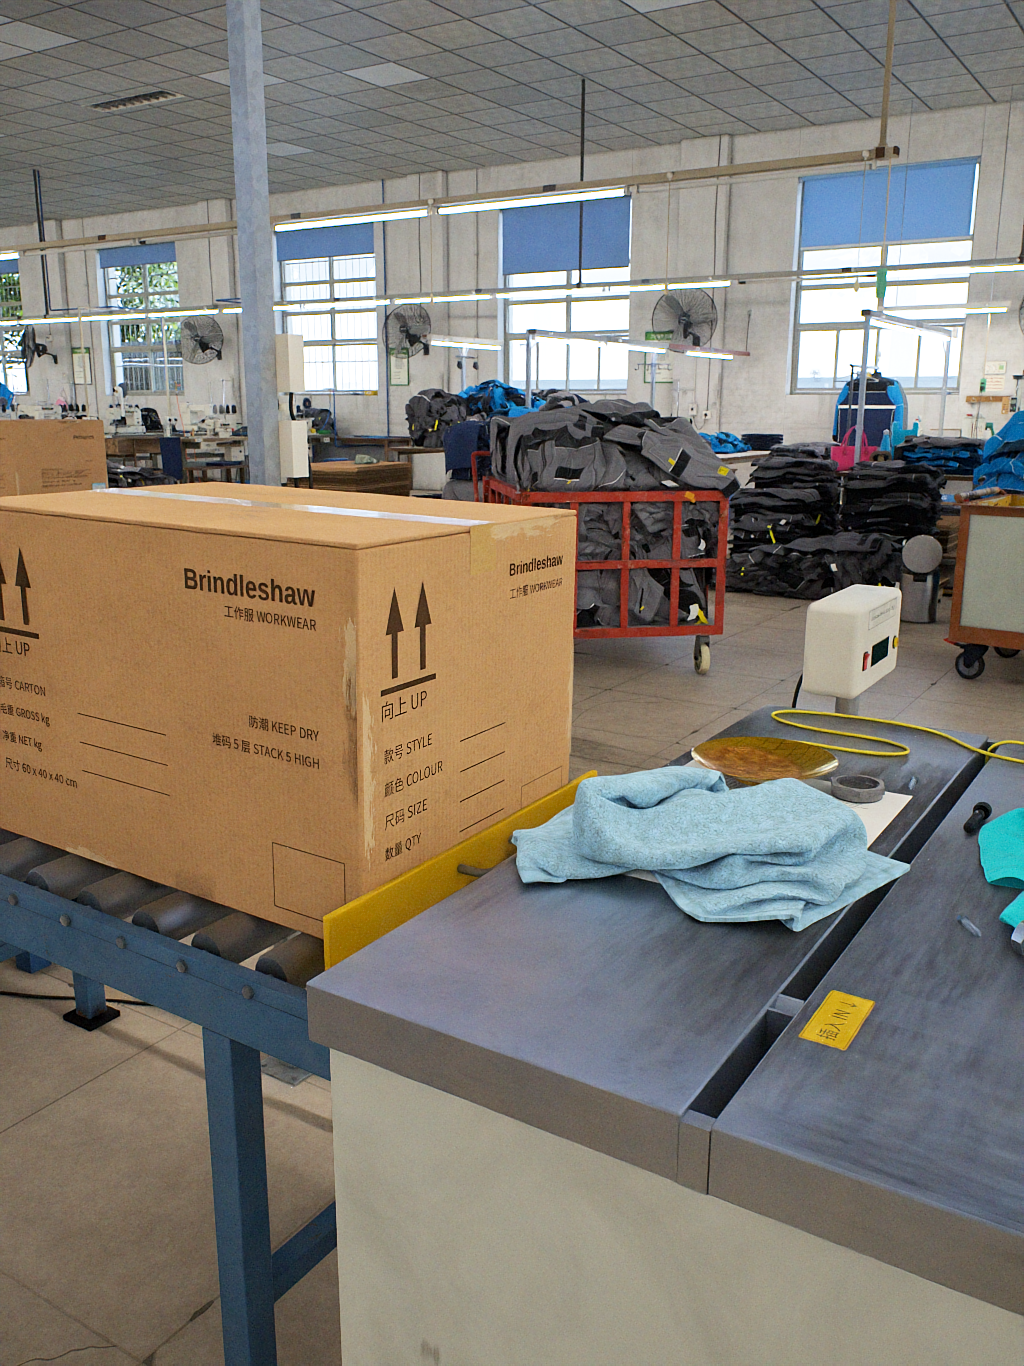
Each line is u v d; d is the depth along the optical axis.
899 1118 0.638
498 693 1.246
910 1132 0.626
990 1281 0.561
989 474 6.267
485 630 1.205
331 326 16.289
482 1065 0.714
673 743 3.980
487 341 11.524
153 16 8.786
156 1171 1.753
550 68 10.107
